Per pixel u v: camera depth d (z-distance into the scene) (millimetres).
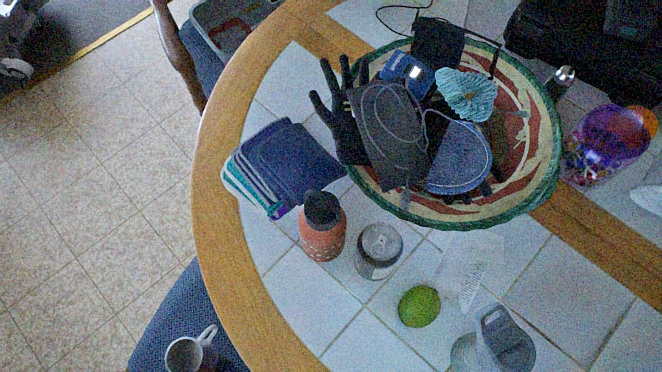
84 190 1649
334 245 685
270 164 783
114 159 1698
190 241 1570
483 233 770
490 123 818
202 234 781
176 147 1715
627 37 823
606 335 711
